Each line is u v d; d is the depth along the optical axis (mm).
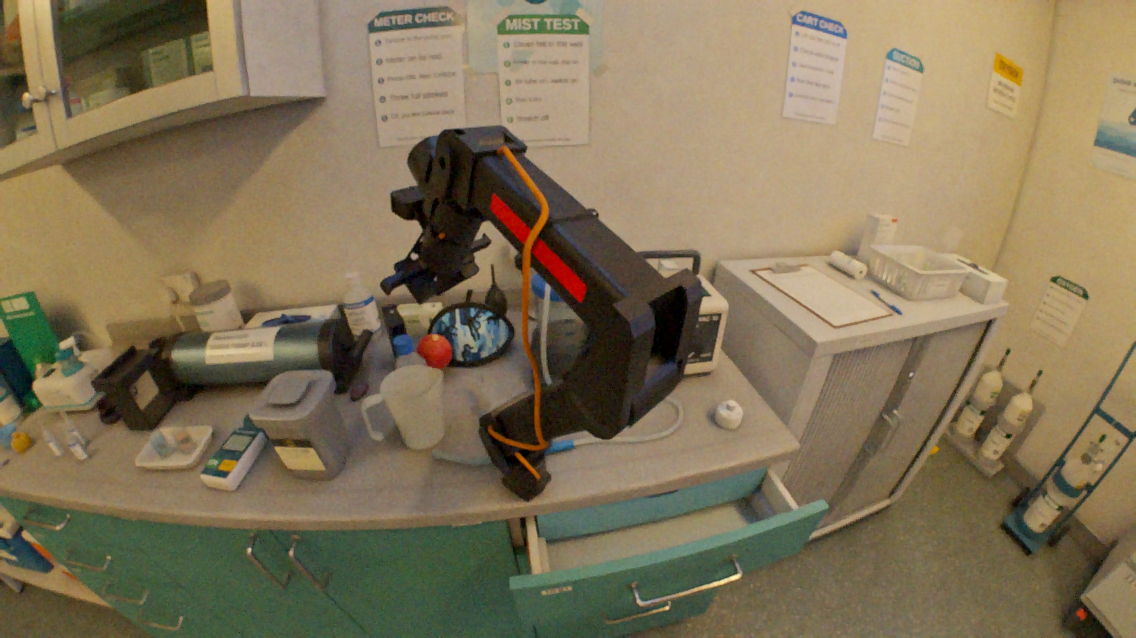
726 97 888
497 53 743
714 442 615
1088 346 1024
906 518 1290
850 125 987
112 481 399
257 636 643
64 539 391
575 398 290
